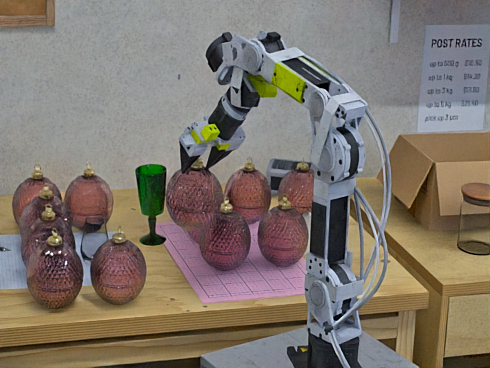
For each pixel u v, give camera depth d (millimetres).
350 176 2276
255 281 2703
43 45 3072
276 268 2778
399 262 2977
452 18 3410
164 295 2616
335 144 2241
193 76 3216
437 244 2984
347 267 2339
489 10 3440
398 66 3394
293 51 2366
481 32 3447
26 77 3079
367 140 3421
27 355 2476
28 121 3108
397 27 3358
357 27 3327
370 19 3333
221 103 2448
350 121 2292
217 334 2598
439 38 3411
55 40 3079
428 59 3416
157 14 3144
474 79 3477
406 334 2746
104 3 3094
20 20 3017
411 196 3047
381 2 3331
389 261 2866
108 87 3151
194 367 3427
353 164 2255
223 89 3251
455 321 2793
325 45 3311
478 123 3517
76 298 2576
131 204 3116
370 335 2717
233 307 2581
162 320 2530
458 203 3017
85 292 2607
